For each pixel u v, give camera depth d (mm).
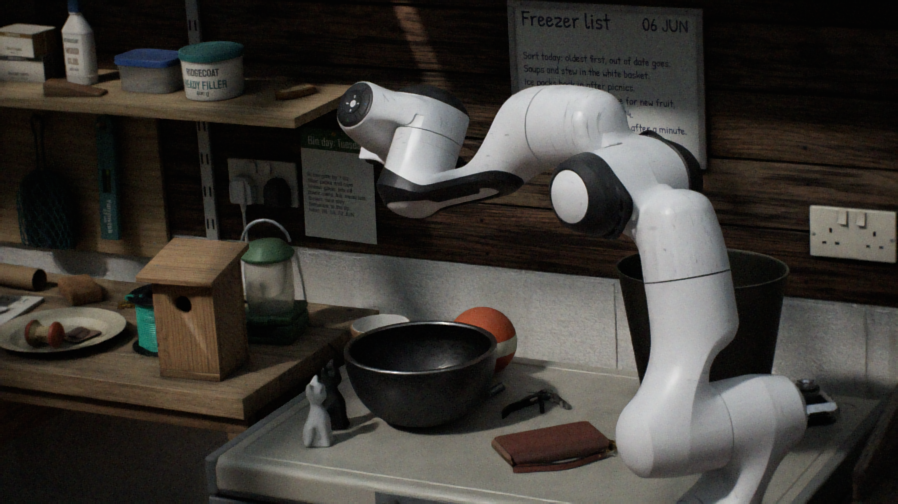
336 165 4308
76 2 4311
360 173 4290
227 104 4140
